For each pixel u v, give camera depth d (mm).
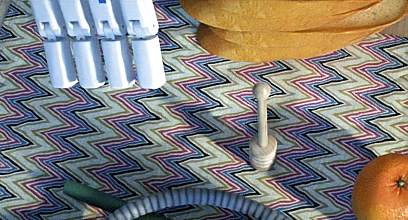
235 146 897
